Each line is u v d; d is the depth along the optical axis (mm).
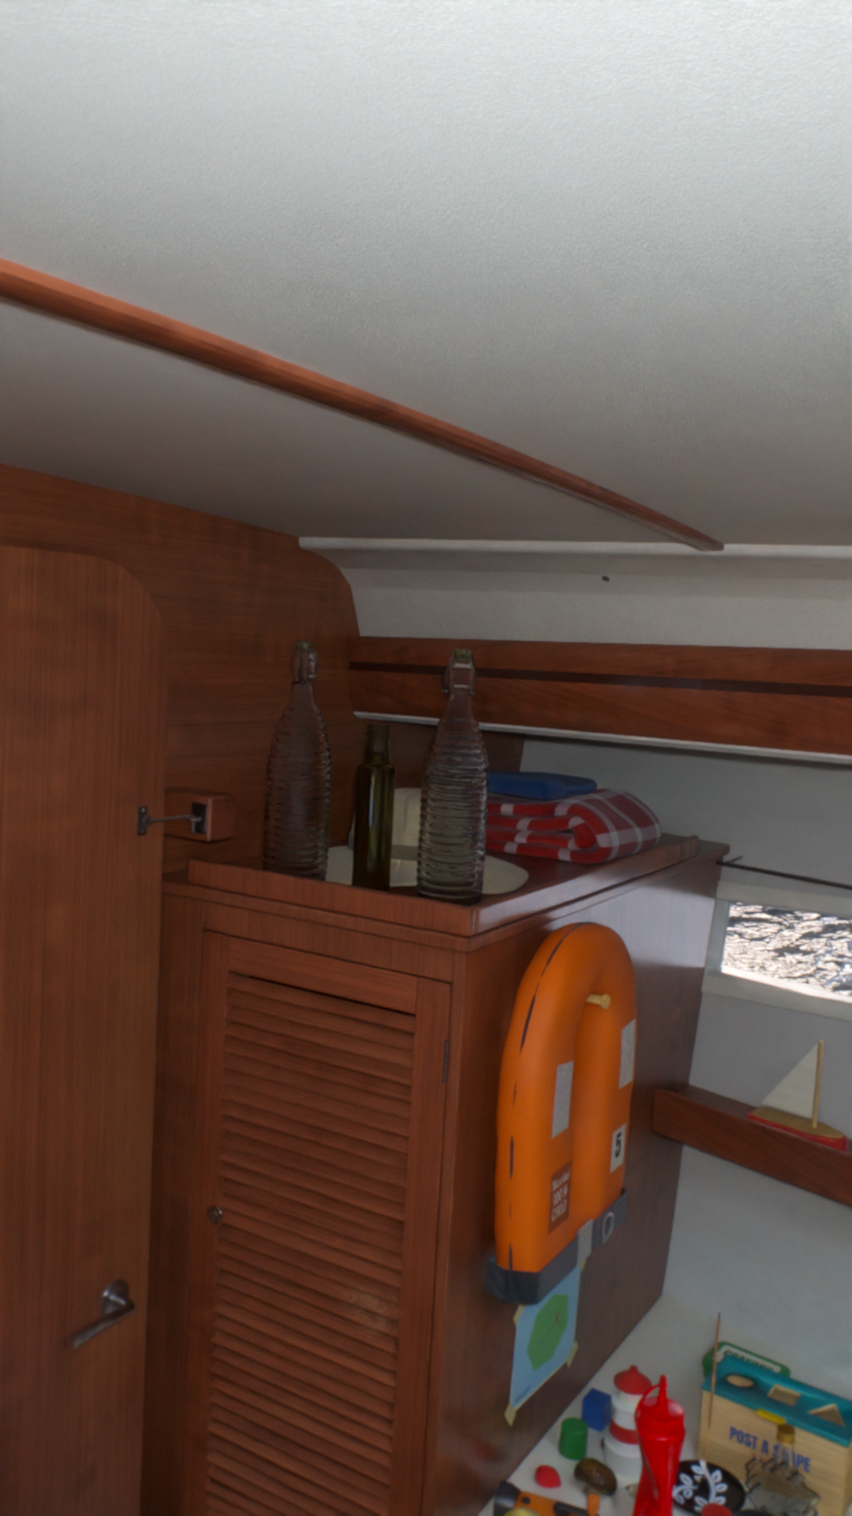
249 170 390
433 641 1899
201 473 1287
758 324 526
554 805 1952
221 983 1602
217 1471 1657
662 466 943
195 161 386
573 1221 1621
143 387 823
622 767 2414
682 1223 2162
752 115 317
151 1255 1693
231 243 474
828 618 1456
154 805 1542
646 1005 1948
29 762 1365
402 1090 1472
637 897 1868
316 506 1474
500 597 1790
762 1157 1880
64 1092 1457
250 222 445
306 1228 1557
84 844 1447
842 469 877
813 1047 2035
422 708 1916
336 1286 1540
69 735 1411
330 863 1710
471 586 1814
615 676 1653
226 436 1017
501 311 543
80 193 428
